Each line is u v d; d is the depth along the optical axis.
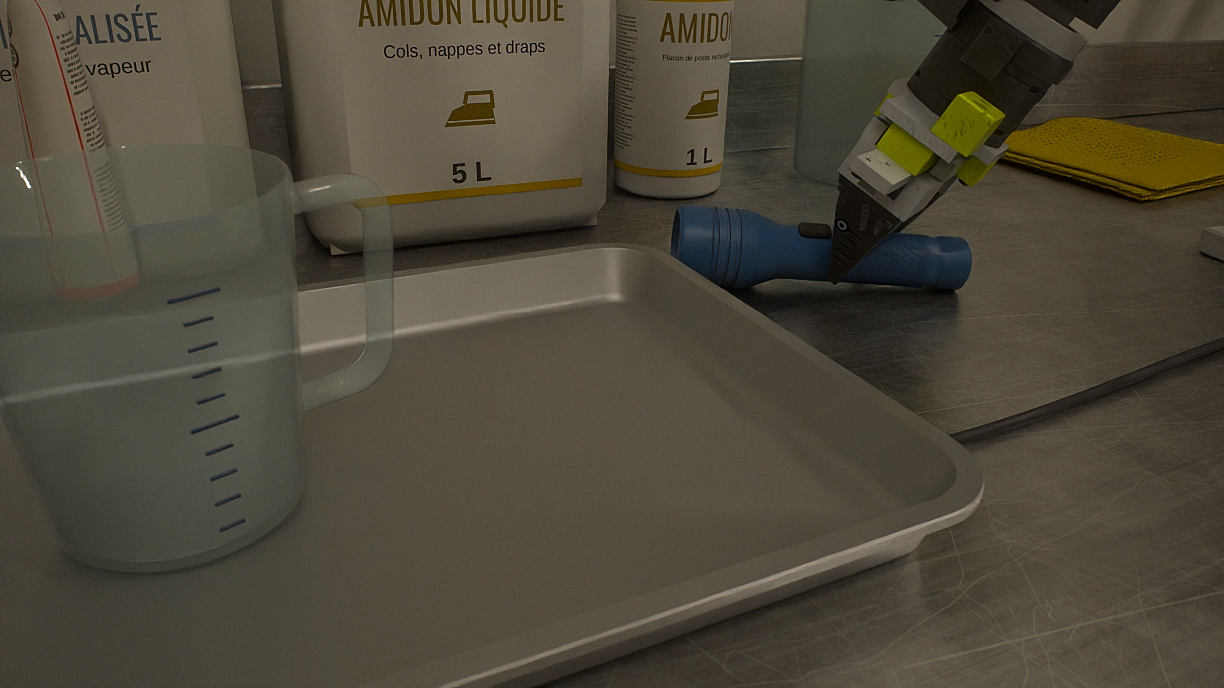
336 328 0.416
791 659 0.252
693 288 0.428
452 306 0.439
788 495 0.318
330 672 0.239
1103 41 0.978
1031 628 0.264
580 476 0.326
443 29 0.493
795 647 0.256
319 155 0.500
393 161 0.512
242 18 0.611
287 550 0.285
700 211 0.482
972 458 0.293
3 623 0.251
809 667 0.249
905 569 0.288
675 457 0.339
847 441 0.335
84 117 0.382
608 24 0.541
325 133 0.493
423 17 0.487
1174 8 1.007
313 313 0.411
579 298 0.467
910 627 0.264
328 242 0.527
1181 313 0.485
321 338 0.414
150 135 0.449
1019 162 0.767
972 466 0.288
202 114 0.457
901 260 0.488
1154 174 0.717
